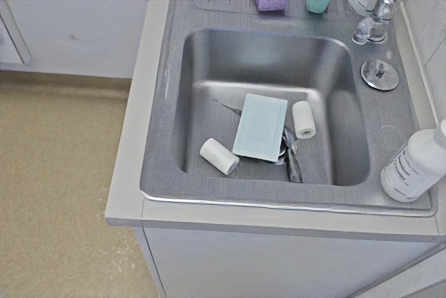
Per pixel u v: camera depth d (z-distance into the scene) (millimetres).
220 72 918
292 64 893
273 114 868
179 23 813
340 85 849
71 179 1613
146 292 1417
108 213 596
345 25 854
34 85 1813
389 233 619
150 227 627
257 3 854
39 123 1735
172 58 763
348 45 823
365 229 618
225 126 880
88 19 1474
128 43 1579
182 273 944
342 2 894
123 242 1501
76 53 1635
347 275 912
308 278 949
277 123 854
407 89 772
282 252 766
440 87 741
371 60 797
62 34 1542
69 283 1408
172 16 821
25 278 1402
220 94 924
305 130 849
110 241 1499
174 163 649
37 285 1394
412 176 580
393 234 621
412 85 783
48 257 1448
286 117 908
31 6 1419
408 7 883
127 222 610
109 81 1780
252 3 873
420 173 565
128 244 1499
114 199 609
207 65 899
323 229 613
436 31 761
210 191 627
